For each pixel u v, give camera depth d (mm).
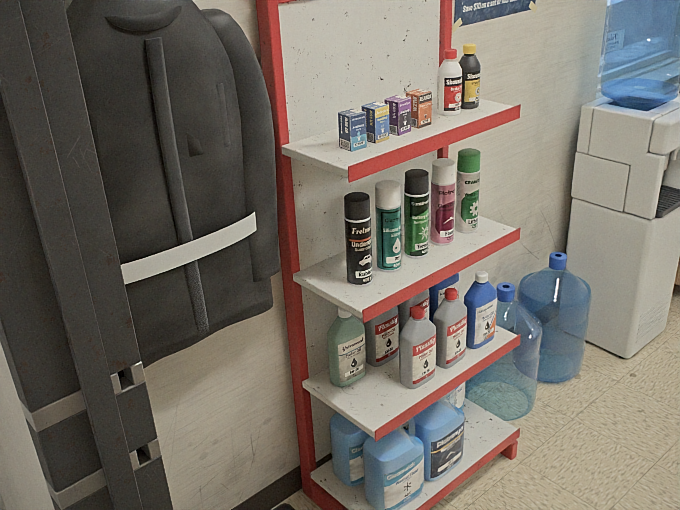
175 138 1408
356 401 1943
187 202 1491
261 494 2176
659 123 2369
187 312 1577
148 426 1034
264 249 1681
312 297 1980
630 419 2514
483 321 2096
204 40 1395
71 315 879
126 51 1291
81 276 870
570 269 2849
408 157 1657
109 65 1281
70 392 929
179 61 1366
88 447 976
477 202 1998
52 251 835
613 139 2514
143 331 1529
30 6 746
